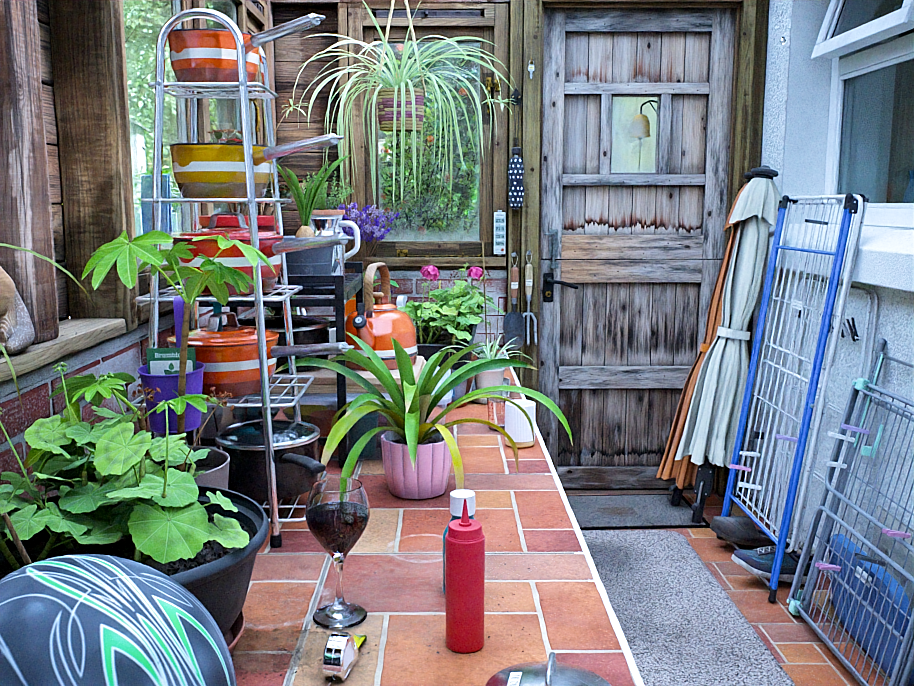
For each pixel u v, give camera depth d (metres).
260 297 1.510
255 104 3.089
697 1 3.414
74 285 1.836
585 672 1.105
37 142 1.488
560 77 3.499
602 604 1.324
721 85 3.507
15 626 0.742
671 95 3.516
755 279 3.227
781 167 3.303
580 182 3.565
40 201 1.499
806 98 3.254
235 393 1.589
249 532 1.231
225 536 1.074
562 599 1.341
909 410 2.241
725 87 3.508
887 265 2.371
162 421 1.456
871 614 2.242
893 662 2.244
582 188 3.591
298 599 1.341
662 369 3.682
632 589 2.791
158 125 1.485
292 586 1.387
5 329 1.397
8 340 1.382
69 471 1.217
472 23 3.447
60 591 0.771
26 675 0.714
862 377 2.670
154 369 1.479
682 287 3.655
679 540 3.197
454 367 2.742
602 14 3.464
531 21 3.409
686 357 3.700
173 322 2.211
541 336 3.658
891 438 2.495
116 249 1.267
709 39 3.509
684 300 3.663
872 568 2.312
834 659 2.375
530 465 2.028
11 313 1.405
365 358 1.747
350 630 1.244
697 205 3.604
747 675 2.282
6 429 1.365
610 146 3.562
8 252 1.457
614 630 1.245
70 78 1.772
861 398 2.490
